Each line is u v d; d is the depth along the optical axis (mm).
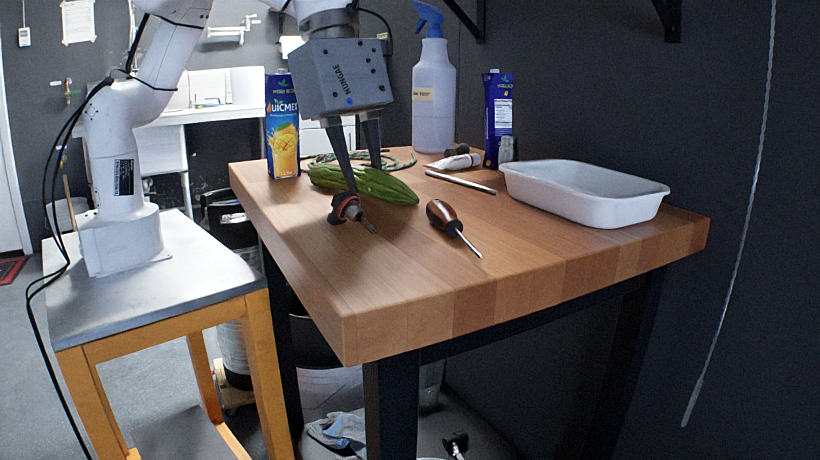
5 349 1594
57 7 2317
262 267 869
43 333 1756
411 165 789
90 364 476
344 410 1182
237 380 1400
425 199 583
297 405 974
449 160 740
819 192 386
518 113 837
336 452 914
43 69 2396
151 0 522
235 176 740
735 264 474
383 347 330
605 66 638
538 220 505
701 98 506
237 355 1366
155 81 679
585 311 755
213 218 1216
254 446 1278
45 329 1790
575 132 719
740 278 491
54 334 450
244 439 1304
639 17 563
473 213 528
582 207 475
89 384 477
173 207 3100
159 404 1418
